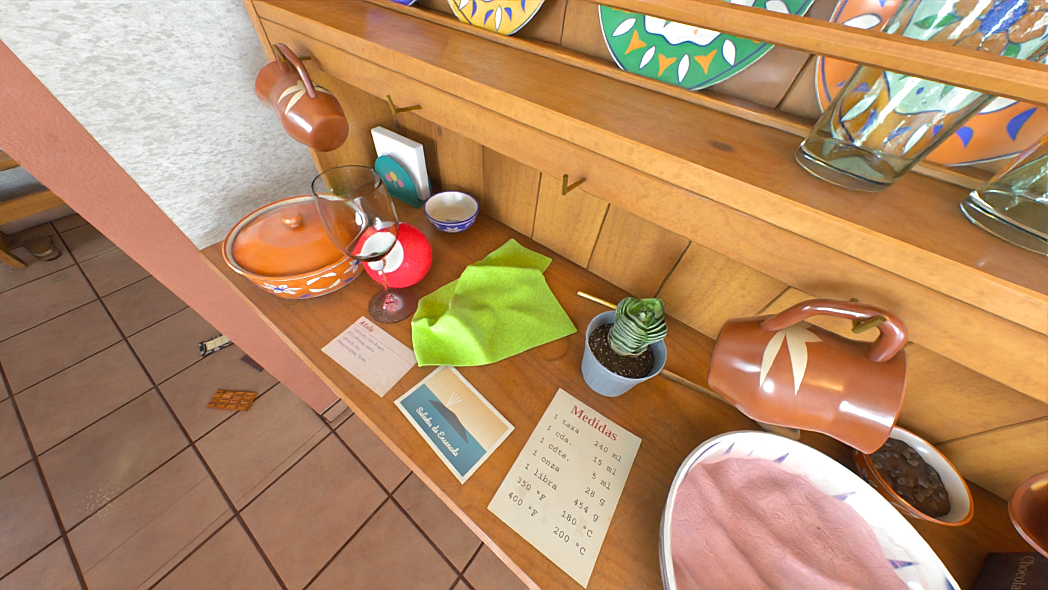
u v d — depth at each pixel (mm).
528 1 368
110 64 432
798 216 213
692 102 310
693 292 504
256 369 1337
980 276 179
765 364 228
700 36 305
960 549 373
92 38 411
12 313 1415
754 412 241
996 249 193
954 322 197
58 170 441
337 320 502
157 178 523
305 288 498
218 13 484
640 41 327
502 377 463
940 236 197
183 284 626
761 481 354
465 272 566
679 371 492
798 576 302
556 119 275
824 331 231
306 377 1016
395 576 970
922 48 158
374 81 388
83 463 1088
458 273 585
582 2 366
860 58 171
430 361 459
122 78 445
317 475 1119
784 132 284
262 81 436
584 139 271
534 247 646
